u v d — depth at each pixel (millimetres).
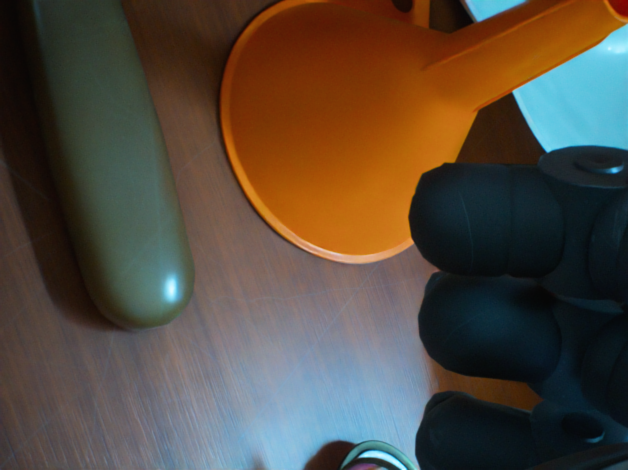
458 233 129
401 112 266
